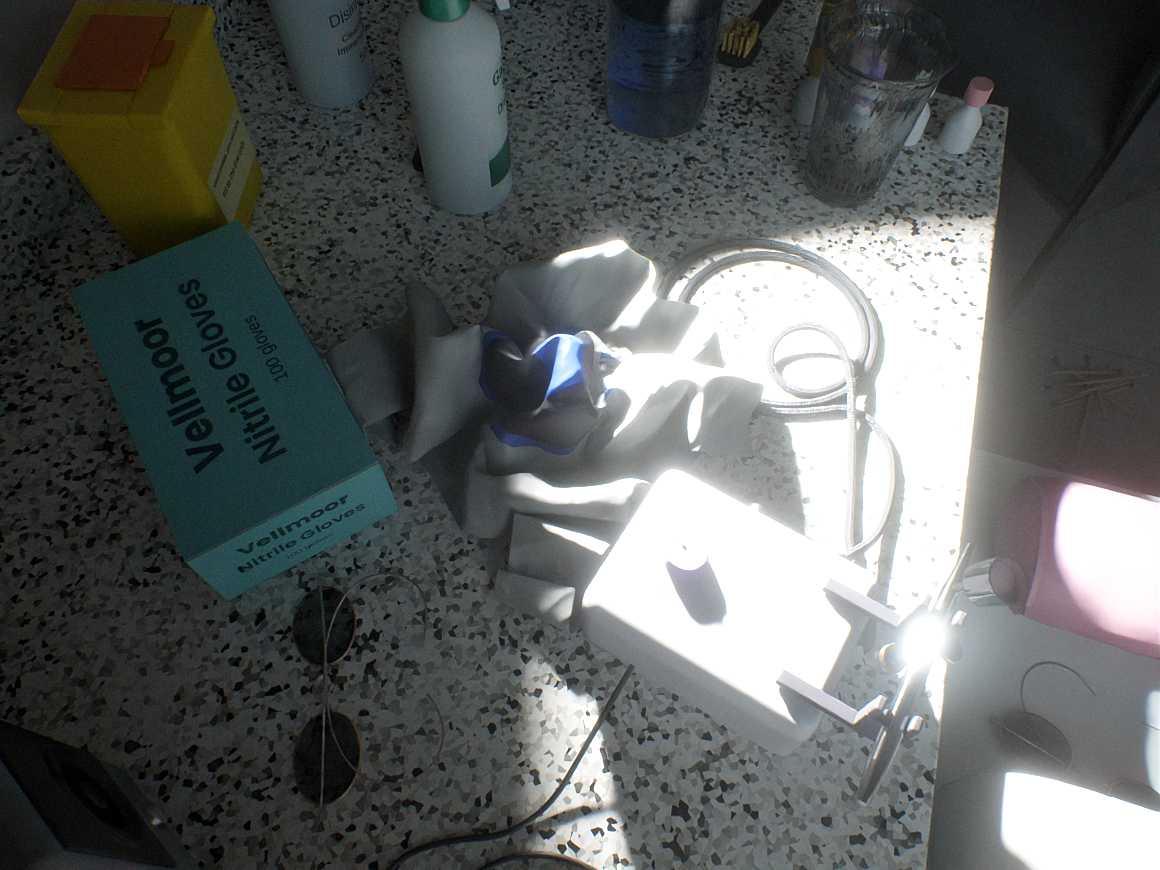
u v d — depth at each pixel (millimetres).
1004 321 1751
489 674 516
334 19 694
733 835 474
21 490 575
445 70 581
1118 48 1438
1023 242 1858
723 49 787
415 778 479
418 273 670
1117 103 1410
